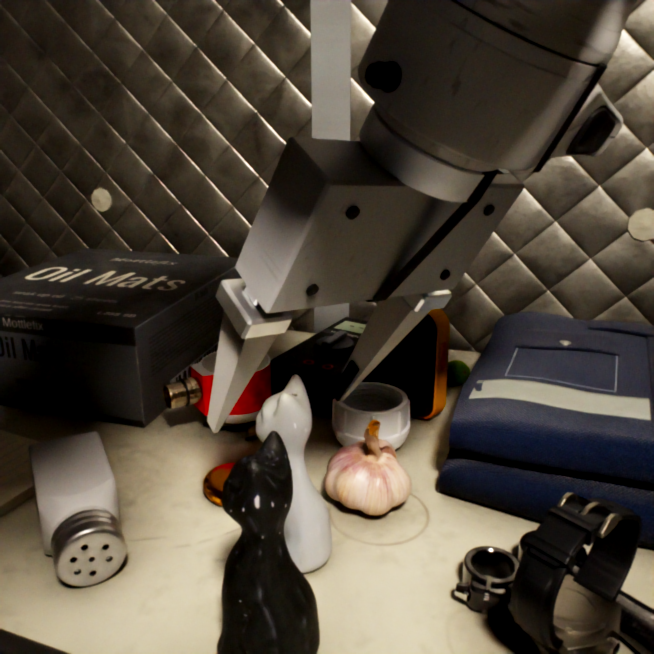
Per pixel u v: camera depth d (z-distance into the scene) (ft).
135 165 2.661
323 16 2.204
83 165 2.757
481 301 2.294
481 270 2.262
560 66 0.753
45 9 2.605
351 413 1.611
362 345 1.349
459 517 1.401
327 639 1.097
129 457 1.665
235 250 2.603
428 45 0.776
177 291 2.030
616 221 2.059
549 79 0.762
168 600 1.189
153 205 2.685
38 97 2.741
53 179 2.838
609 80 1.954
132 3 2.457
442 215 1.018
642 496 1.276
